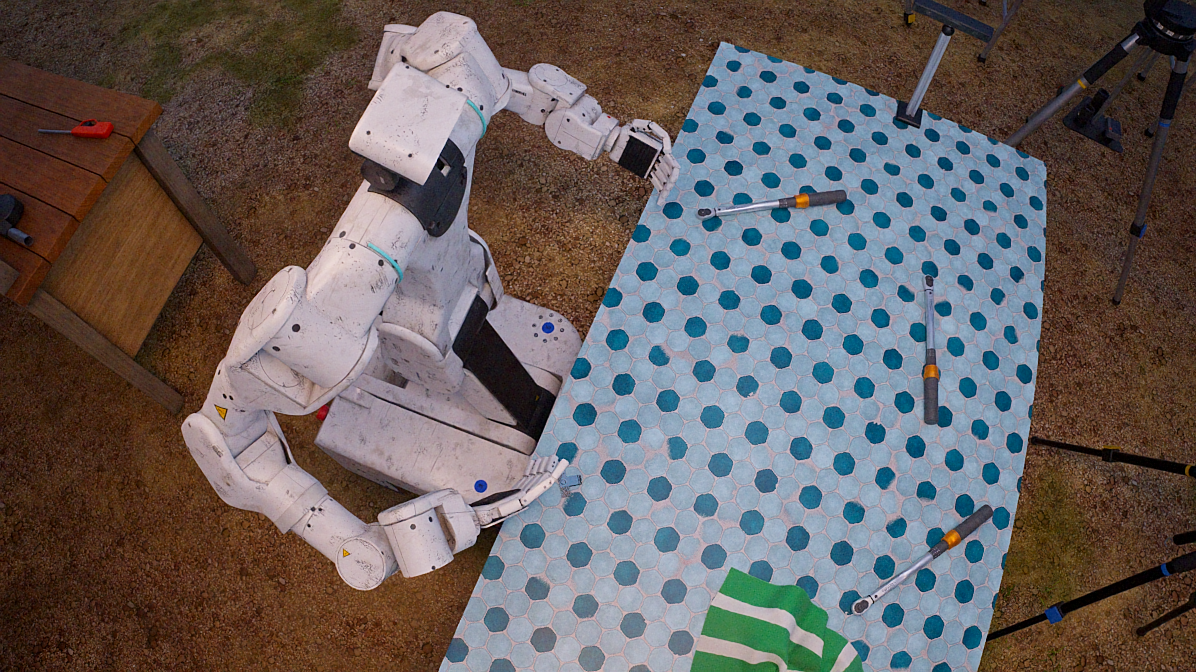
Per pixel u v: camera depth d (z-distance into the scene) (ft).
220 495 2.910
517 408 4.889
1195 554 3.438
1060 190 7.645
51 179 4.358
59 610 5.445
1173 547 5.721
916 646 3.241
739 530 3.536
